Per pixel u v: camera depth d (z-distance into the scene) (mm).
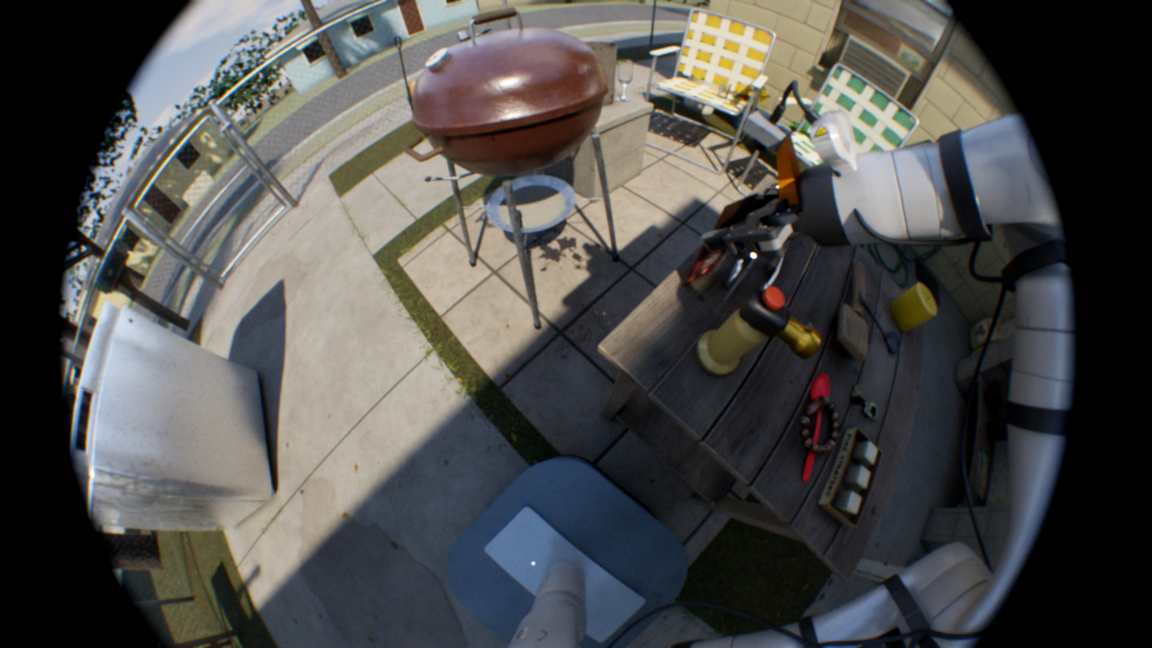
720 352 291
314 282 1249
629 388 478
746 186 1349
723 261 390
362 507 805
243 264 1471
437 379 991
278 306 1215
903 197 92
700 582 673
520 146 478
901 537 559
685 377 327
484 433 909
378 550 742
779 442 287
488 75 352
